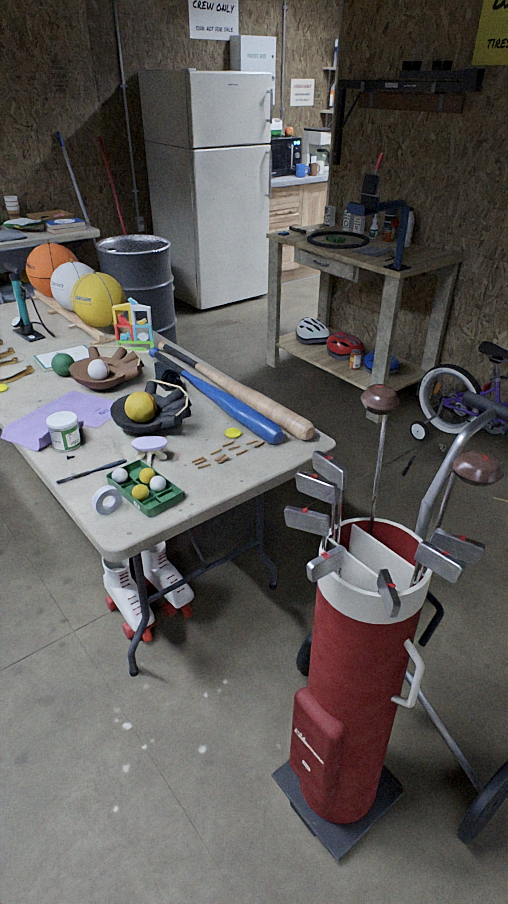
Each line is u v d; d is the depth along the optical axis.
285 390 3.536
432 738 1.690
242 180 4.317
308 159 5.199
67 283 2.341
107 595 2.133
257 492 1.522
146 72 4.087
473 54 2.640
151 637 1.928
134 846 1.450
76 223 3.831
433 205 3.052
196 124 3.899
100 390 1.938
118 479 1.465
